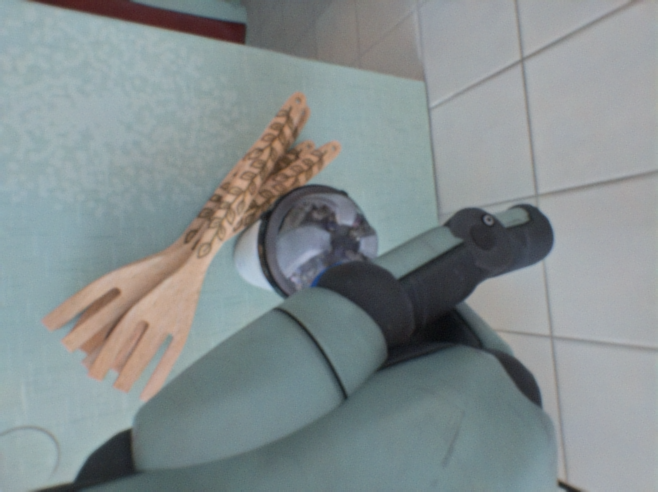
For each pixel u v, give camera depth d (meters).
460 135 0.526
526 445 0.060
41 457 0.324
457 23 0.523
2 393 0.316
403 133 0.539
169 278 0.341
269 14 1.056
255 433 0.051
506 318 0.478
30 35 0.345
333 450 0.050
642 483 0.364
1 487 0.311
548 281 0.432
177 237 0.389
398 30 0.623
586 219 0.396
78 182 0.353
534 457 0.060
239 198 0.361
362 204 0.497
